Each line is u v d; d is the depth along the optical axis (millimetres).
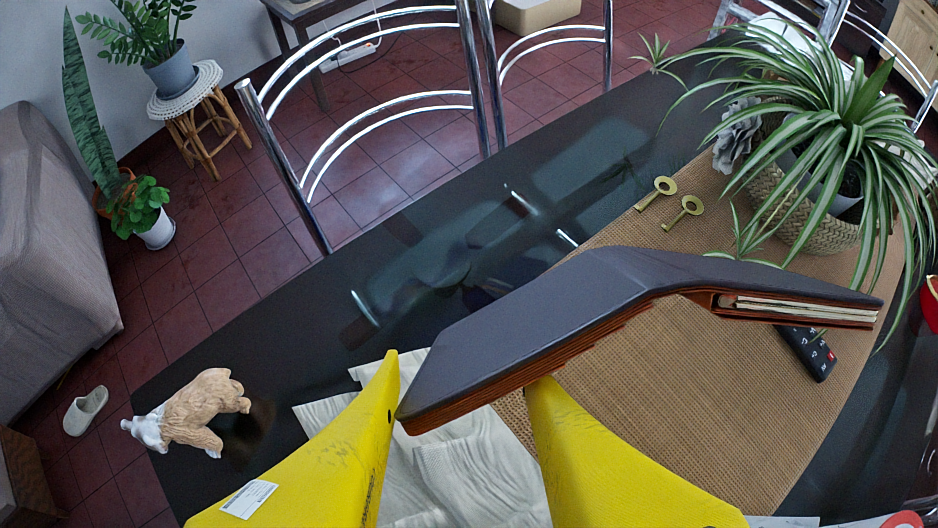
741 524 65
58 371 1113
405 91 1857
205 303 1398
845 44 2177
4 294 810
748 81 458
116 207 1319
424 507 411
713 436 424
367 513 93
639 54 1961
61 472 1077
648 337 488
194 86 1379
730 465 405
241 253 1489
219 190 1648
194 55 1633
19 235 840
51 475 1065
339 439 103
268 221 1550
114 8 1208
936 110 1646
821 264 517
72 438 1146
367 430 108
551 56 1950
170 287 1437
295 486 84
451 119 1749
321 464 92
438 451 404
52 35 1061
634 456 91
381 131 1738
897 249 519
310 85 1936
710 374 459
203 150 1535
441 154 1655
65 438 1144
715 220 562
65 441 1138
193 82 1364
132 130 1646
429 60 1967
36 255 859
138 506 1048
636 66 1908
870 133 398
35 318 941
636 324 496
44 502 887
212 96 1453
